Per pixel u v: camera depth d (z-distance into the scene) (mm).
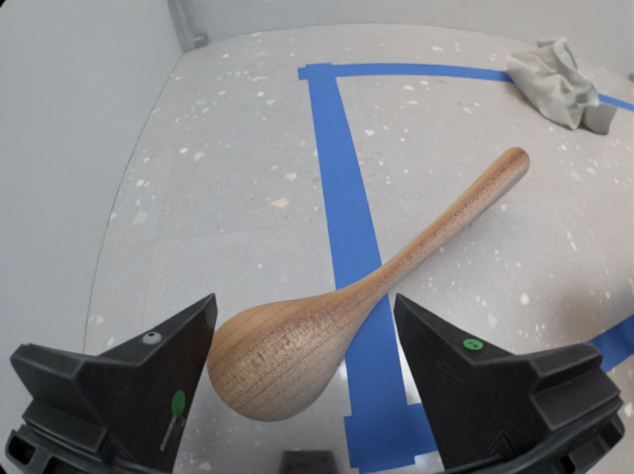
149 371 68
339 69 310
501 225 197
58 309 141
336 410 144
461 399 73
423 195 213
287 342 100
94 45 171
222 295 180
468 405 69
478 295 172
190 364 92
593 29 331
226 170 234
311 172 228
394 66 313
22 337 103
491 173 140
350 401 146
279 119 264
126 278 187
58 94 140
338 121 258
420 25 396
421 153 235
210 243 199
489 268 181
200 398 147
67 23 128
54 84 134
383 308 172
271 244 197
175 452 74
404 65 315
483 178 140
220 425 139
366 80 296
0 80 81
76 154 171
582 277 171
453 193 213
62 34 127
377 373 153
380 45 346
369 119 259
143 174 239
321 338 103
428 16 381
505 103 278
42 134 130
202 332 103
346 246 194
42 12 97
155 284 184
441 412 82
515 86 301
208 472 124
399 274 120
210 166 237
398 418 139
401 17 385
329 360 103
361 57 326
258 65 326
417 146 240
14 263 107
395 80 296
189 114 281
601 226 192
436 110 267
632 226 190
